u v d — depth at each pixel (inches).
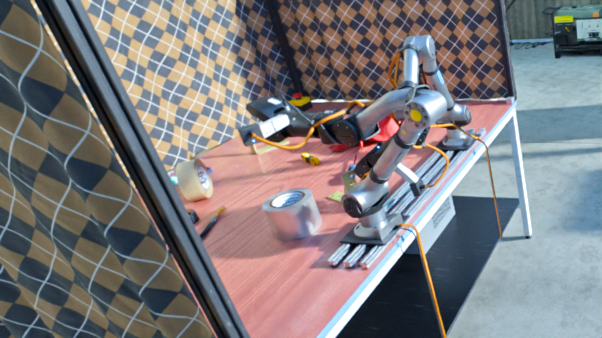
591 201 110.69
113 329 33.68
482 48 85.29
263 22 89.10
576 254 93.88
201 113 77.53
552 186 118.37
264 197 62.33
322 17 88.95
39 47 23.37
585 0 244.56
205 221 58.10
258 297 44.75
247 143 43.90
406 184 60.49
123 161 26.46
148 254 28.75
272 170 69.54
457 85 90.05
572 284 86.35
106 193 26.77
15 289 33.90
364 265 46.89
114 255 29.47
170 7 72.53
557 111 163.65
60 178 27.13
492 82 88.09
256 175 68.49
